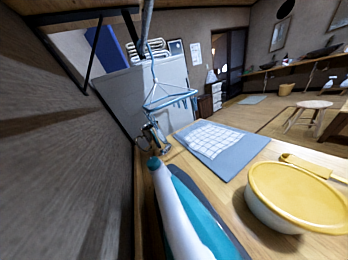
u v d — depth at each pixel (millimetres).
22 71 115
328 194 93
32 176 79
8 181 65
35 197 75
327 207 86
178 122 571
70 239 82
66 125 145
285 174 123
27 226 63
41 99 124
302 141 997
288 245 113
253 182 128
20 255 55
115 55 369
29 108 104
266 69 2183
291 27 1735
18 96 98
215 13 1766
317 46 1595
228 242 101
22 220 63
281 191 110
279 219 104
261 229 133
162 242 150
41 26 185
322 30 1481
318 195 95
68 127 147
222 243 96
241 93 3290
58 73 186
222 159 262
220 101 2582
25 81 113
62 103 158
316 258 99
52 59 188
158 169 149
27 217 65
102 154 200
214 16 1782
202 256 67
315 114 995
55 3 159
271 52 2154
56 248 71
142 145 520
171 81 448
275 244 118
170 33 1572
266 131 1324
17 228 59
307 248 107
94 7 192
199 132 430
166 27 1508
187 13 1556
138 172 296
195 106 282
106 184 165
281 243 117
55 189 91
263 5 1892
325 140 916
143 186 273
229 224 150
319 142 914
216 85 2216
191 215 124
